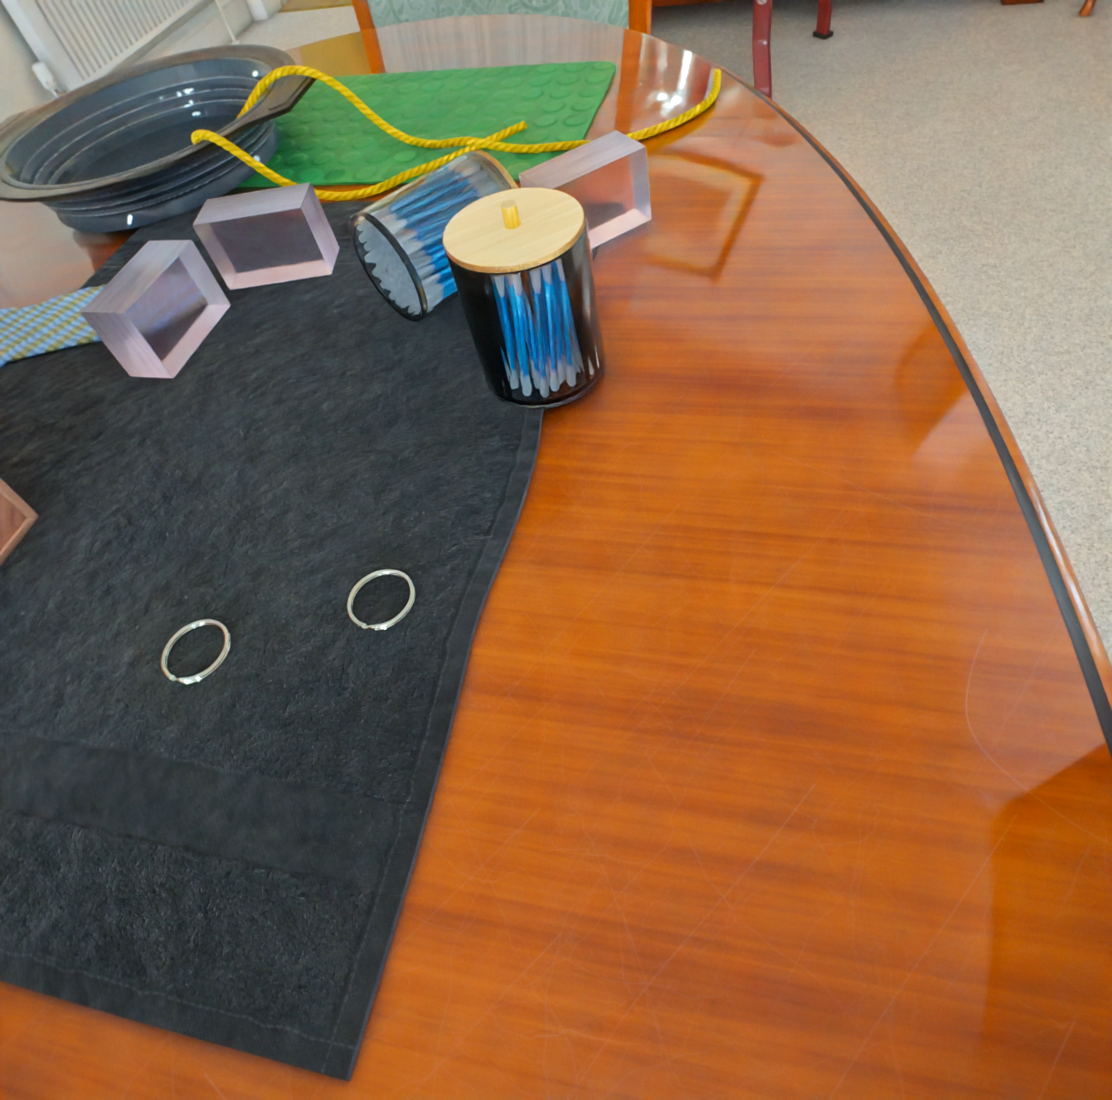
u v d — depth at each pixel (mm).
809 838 258
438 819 280
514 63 711
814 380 393
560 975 243
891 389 382
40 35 2337
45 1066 248
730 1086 220
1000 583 307
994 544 319
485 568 343
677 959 242
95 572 376
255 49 687
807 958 237
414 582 344
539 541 353
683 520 349
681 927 247
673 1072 224
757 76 2005
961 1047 218
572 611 327
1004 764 264
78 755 314
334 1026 240
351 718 306
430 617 331
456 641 322
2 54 2318
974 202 1748
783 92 2220
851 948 237
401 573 344
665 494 360
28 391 482
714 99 601
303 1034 240
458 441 397
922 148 1924
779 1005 230
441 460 390
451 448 394
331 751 299
